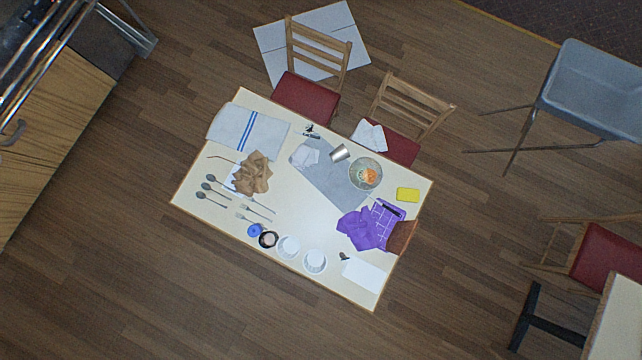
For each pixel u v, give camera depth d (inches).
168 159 88.18
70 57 71.14
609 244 66.12
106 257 83.41
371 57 93.83
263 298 81.52
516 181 87.07
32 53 63.50
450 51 94.19
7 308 81.08
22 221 85.07
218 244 84.00
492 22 95.95
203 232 84.55
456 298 81.53
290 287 82.02
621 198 86.24
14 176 72.26
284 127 58.24
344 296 53.18
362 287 53.45
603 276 64.94
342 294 53.24
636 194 86.43
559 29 95.51
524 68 93.19
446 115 57.68
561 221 77.46
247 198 56.18
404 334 79.97
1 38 57.57
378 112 90.71
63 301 81.40
